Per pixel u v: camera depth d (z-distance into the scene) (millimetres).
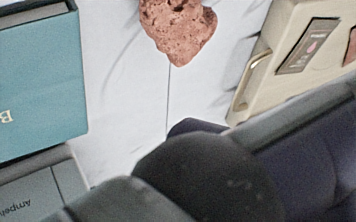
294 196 55
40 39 279
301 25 442
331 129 60
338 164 59
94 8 305
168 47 323
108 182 52
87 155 463
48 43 285
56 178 390
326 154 58
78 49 303
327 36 474
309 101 62
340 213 69
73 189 385
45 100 330
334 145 59
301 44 461
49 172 393
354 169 61
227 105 523
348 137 61
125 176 53
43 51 288
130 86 401
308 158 57
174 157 53
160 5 290
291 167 56
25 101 319
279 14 391
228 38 413
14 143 353
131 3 318
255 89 464
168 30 304
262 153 56
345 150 60
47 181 388
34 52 285
